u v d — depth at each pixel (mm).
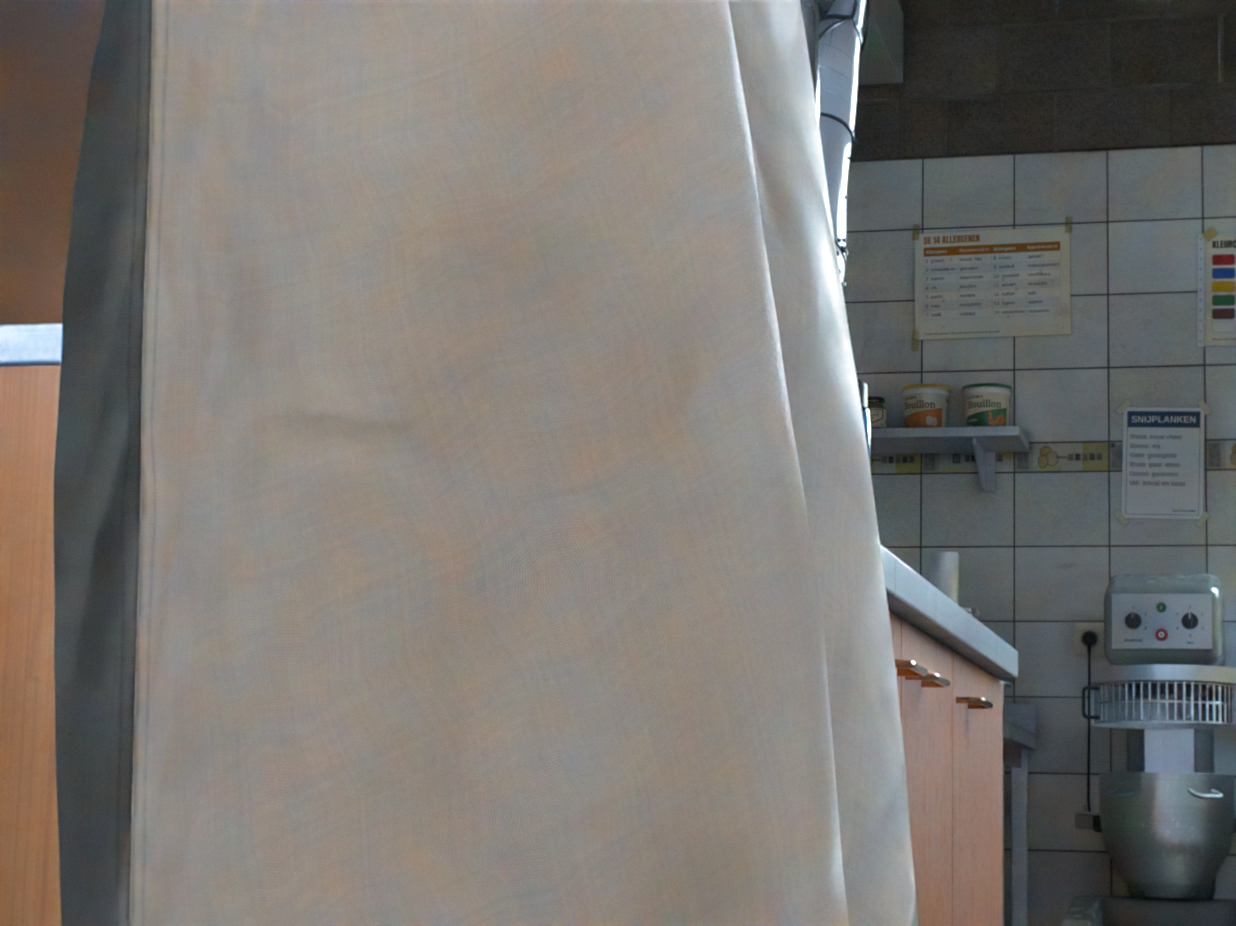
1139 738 6142
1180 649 5759
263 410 282
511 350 310
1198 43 6662
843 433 374
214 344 267
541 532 303
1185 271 6571
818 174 381
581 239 316
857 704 367
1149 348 6564
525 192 317
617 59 323
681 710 303
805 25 691
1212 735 6126
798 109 372
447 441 303
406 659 292
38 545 1295
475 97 319
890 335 6748
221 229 269
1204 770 6094
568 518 305
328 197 303
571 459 307
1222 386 6501
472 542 300
